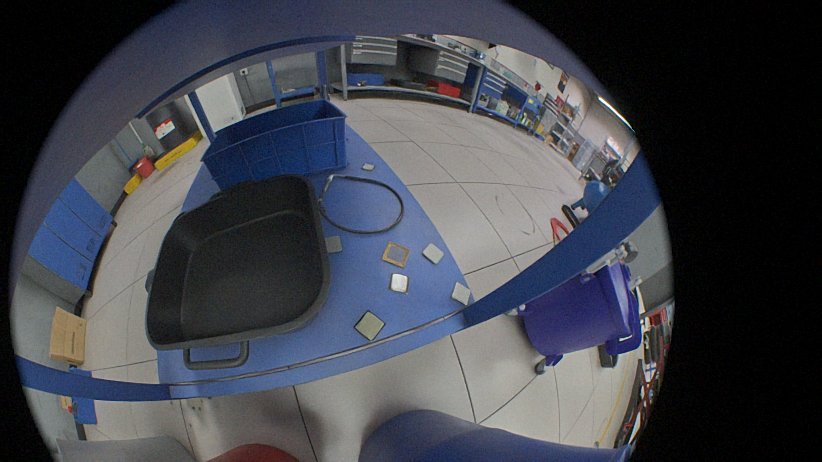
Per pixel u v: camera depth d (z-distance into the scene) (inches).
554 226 23.58
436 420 10.77
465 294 12.60
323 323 12.68
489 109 53.94
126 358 17.88
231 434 14.90
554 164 45.43
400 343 12.08
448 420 10.22
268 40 4.20
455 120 46.15
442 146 33.99
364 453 12.31
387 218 15.87
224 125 49.05
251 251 15.13
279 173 17.45
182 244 14.30
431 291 13.11
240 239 15.78
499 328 17.78
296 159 16.44
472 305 11.23
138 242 28.72
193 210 13.08
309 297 13.26
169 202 32.78
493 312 9.19
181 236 13.94
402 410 15.66
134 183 46.53
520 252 21.68
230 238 15.97
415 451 7.49
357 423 15.47
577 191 36.56
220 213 14.54
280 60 38.12
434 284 13.31
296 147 15.11
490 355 16.74
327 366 11.78
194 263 15.26
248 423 15.53
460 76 36.47
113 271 26.60
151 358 18.11
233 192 13.22
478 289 19.84
